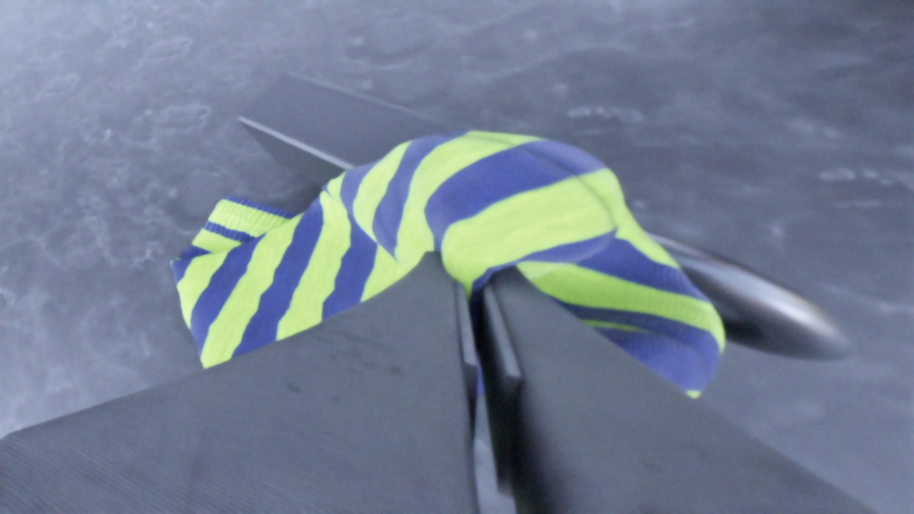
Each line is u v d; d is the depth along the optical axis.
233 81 0.245
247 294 0.164
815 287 0.106
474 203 0.066
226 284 0.168
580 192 0.061
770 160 0.123
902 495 0.086
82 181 0.255
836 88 0.126
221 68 0.256
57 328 0.203
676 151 0.134
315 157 0.140
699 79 0.142
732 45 0.144
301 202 0.183
